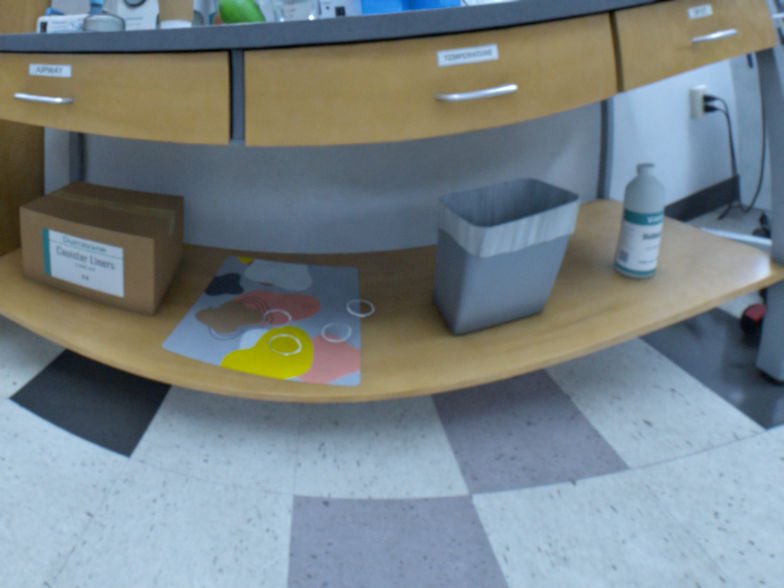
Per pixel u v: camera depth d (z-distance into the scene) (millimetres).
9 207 882
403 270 490
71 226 576
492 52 266
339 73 338
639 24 148
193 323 449
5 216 857
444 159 633
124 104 428
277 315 448
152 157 949
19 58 518
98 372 459
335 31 343
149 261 513
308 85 349
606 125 356
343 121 323
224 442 248
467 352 182
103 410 337
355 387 215
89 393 384
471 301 240
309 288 522
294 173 788
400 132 294
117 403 362
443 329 259
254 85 372
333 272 566
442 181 617
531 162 500
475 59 275
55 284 548
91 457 207
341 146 760
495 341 169
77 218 597
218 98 385
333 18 348
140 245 527
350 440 185
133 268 517
